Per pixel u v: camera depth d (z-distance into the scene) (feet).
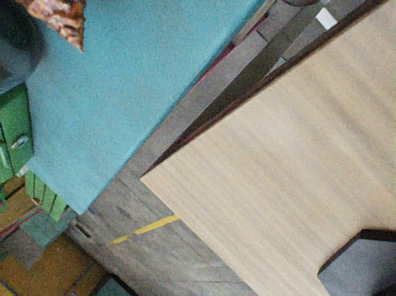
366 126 0.563
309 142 0.661
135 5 0.527
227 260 1.312
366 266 0.769
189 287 11.077
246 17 0.441
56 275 18.171
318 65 0.541
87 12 0.610
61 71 0.824
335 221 0.773
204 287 10.065
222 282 8.809
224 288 9.027
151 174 1.198
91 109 0.865
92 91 0.798
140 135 0.802
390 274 0.738
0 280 16.773
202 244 7.850
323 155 0.662
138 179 7.527
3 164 1.249
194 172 1.007
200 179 1.014
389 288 0.763
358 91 0.530
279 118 0.665
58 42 0.741
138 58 0.611
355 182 0.659
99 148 1.009
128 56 0.625
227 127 0.778
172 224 8.141
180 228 8.003
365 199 0.673
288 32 1.990
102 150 1.006
